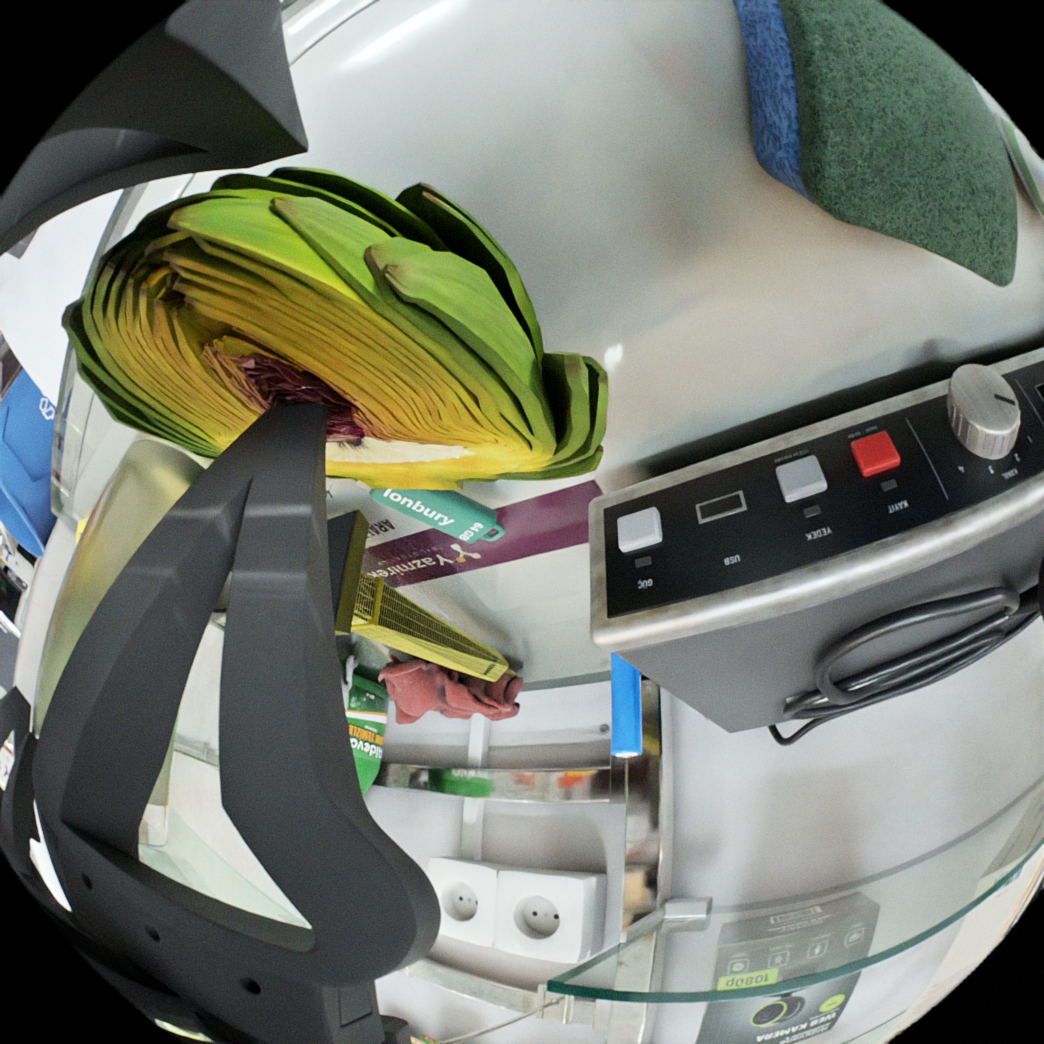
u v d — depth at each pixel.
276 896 0.352
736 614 0.109
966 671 0.204
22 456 0.642
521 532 0.202
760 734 0.287
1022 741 0.130
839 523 0.100
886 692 0.192
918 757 0.200
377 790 0.447
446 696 0.304
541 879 0.270
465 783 0.374
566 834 0.322
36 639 0.163
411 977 0.262
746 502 0.119
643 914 0.227
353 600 0.164
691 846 0.266
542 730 0.390
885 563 0.089
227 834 0.460
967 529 0.076
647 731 0.311
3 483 0.538
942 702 0.208
